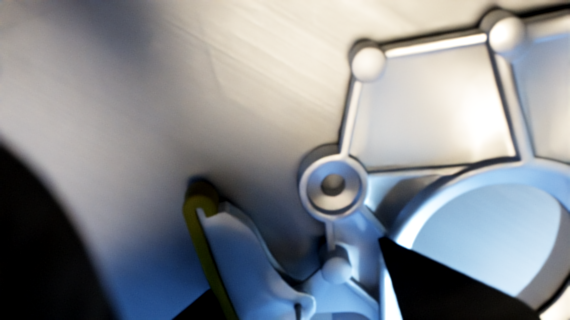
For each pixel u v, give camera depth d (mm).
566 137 166
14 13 165
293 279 190
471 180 178
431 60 163
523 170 177
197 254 180
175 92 172
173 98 173
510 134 169
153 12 164
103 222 189
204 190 175
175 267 194
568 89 161
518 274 193
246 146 178
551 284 194
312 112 174
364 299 187
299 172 178
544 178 178
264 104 173
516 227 186
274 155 179
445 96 166
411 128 170
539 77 160
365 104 168
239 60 168
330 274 181
